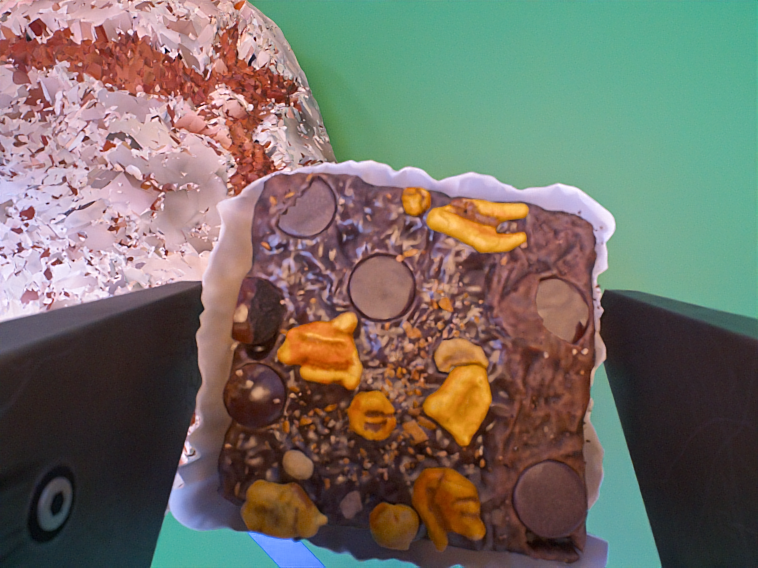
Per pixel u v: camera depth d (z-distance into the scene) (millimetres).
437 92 234
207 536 239
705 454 72
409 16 238
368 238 100
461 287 98
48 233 143
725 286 210
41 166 143
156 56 158
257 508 91
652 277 215
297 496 91
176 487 187
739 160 212
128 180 146
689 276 213
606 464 213
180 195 152
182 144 152
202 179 154
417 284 98
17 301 143
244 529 101
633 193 218
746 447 64
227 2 179
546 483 92
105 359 69
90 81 149
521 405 94
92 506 66
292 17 248
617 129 221
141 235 148
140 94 150
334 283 98
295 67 199
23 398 53
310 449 95
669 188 216
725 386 68
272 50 184
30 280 143
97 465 67
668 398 82
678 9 219
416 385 96
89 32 153
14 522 52
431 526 90
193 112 155
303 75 208
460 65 233
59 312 72
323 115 242
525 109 227
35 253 143
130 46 154
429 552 104
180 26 163
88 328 65
